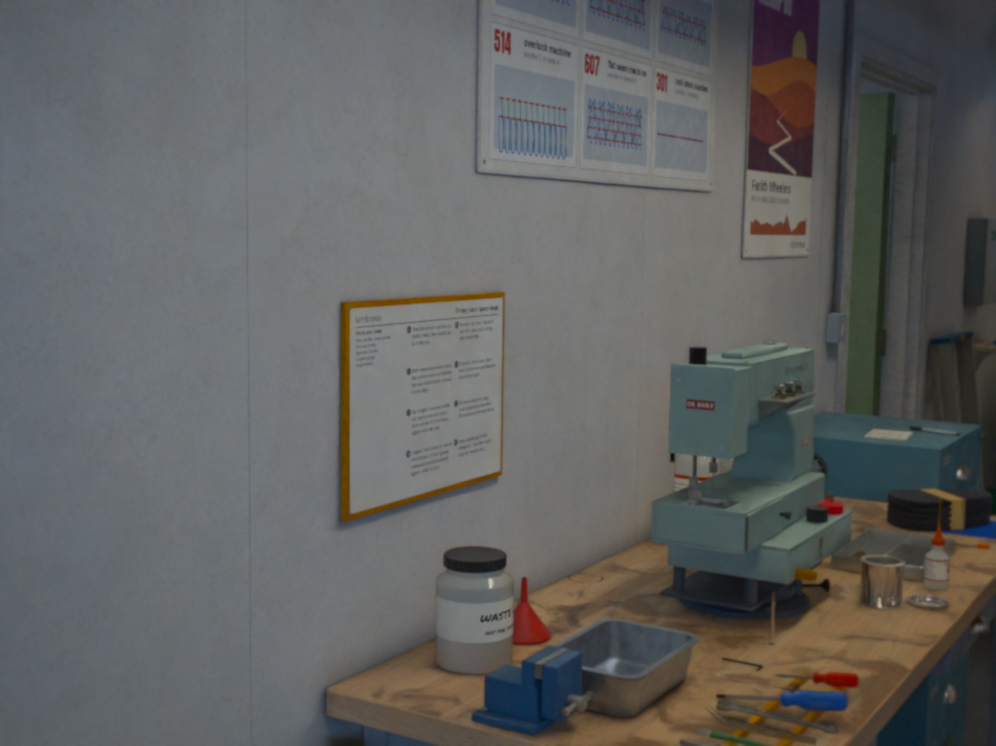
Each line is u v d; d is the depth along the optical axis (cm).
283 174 170.4
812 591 240.0
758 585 227.0
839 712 179.5
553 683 167.6
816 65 351.4
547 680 168.0
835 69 367.9
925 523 288.6
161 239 152.8
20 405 137.4
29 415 138.5
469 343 210.6
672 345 283.7
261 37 165.0
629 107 255.5
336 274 181.4
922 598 235.7
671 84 271.7
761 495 221.4
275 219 169.7
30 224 136.9
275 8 166.8
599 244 250.1
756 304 327.1
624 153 255.1
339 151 180.1
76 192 141.7
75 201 141.7
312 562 181.5
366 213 186.3
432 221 200.8
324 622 184.9
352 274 184.6
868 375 483.3
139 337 151.0
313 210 176.2
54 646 143.7
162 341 154.2
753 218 318.9
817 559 223.7
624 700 175.0
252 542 170.5
